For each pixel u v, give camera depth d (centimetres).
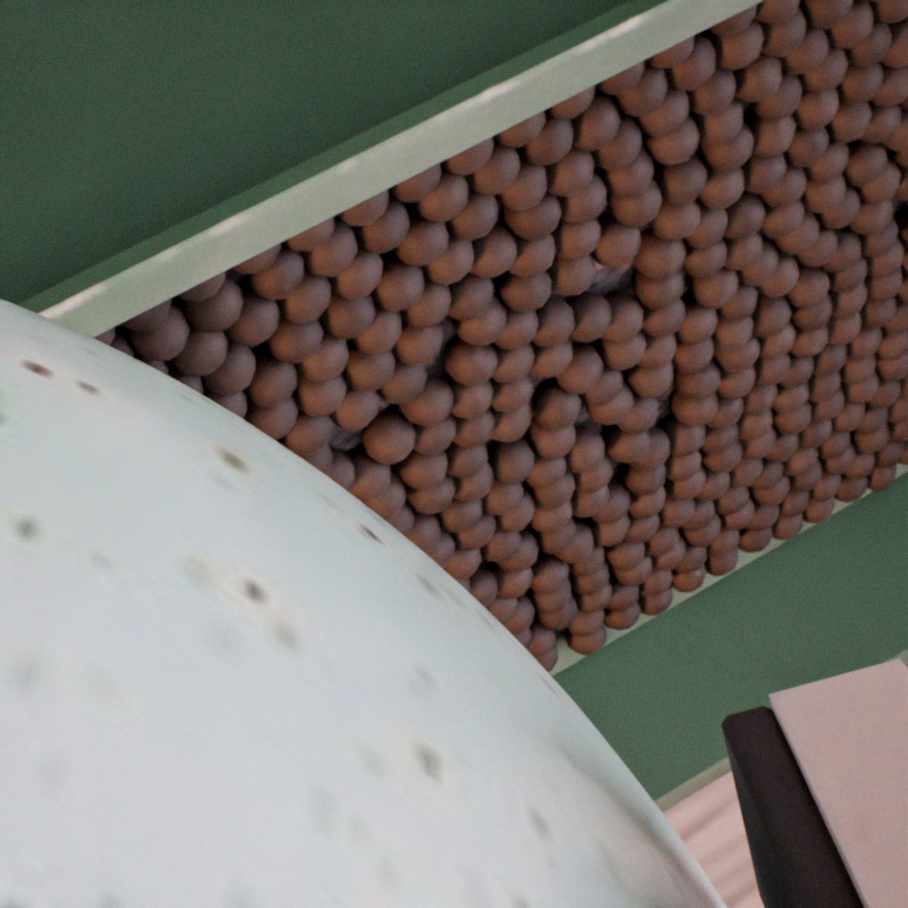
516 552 52.9
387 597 8.2
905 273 53.6
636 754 59.7
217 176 32.4
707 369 51.8
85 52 34.2
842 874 7.6
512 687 8.5
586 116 41.6
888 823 7.7
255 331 40.5
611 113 41.7
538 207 42.8
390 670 7.6
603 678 60.7
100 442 7.8
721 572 60.5
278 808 6.5
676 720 60.1
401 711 7.4
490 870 7.0
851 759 8.0
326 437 44.5
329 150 31.6
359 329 42.1
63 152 32.9
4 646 6.4
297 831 6.5
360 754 7.0
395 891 6.6
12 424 7.6
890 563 62.2
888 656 60.9
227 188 32.2
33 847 5.9
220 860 6.2
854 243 50.7
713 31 41.7
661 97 41.8
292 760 6.7
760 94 43.6
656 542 57.2
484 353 45.7
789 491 59.9
